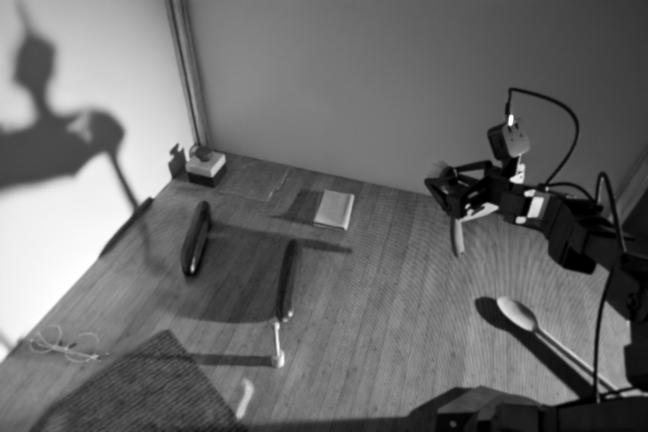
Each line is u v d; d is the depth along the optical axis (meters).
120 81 0.822
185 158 1.101
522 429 0.482
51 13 0.652
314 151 1.059
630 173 0.846
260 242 0.915
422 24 0.795
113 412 0.650
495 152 0.598
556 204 0.542
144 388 0.678
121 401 0.662
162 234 0.925
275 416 0.653
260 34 0.905
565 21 0.723
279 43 0.905
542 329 0.760
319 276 0.852
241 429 0.637
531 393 0.689
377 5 0.798
